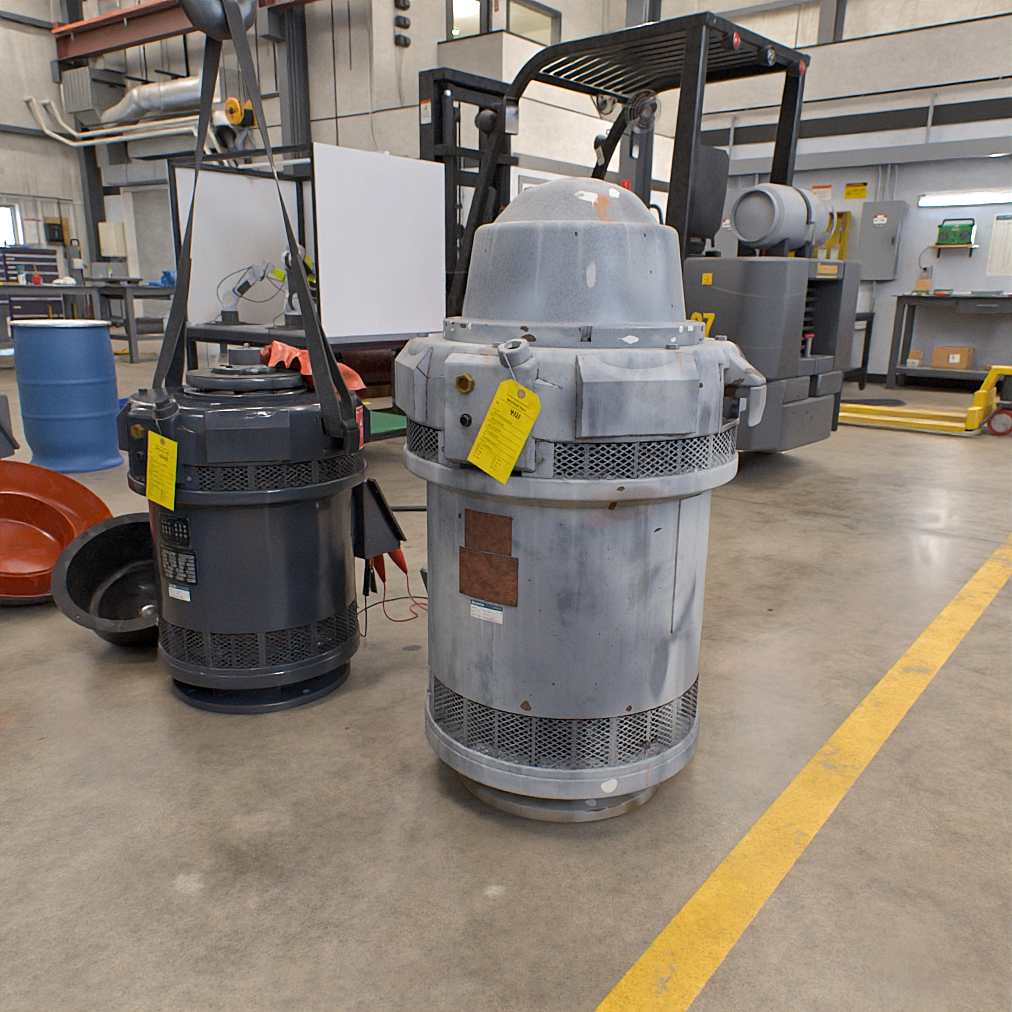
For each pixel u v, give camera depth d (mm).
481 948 1378
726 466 1562
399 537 2492
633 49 4724
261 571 1997
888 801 1786
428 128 5660
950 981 1335
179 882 1520
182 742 1971
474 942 1390
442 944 1385
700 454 1523
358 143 13205
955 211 8631
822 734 2044
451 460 1487
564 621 1531
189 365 4977
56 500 3081
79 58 16185
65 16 16641
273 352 2135
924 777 1876
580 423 1386
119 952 1366
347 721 2069
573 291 1466
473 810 1730
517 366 1385
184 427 1877
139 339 10316
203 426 1871
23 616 2685
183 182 4805
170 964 1343
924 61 8561
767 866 1580
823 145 9243
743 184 9820
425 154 5718
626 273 1477
